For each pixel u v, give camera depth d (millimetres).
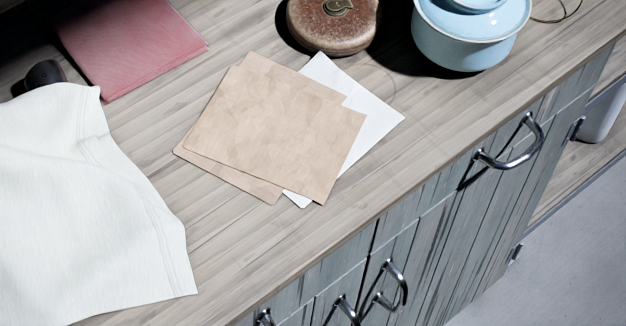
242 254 1109
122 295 1067
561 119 1452
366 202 1148
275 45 1280
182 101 1228
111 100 1224
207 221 1132
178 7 1316
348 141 1192
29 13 1308
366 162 1179
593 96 1657
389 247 1317
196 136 1194
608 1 1328
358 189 1158
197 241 1117
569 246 2077
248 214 1138
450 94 1238
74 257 1081
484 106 1228
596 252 2070
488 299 2007
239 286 1086
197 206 1143
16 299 1049
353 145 1191
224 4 1319
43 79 1185
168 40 1274
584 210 2127
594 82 1435
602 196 2147
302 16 1270
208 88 1240
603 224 2108
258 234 1123
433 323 1803
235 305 1074
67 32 1266
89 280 1053
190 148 1184
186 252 1107
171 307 1072
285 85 1238
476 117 1218
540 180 1614
